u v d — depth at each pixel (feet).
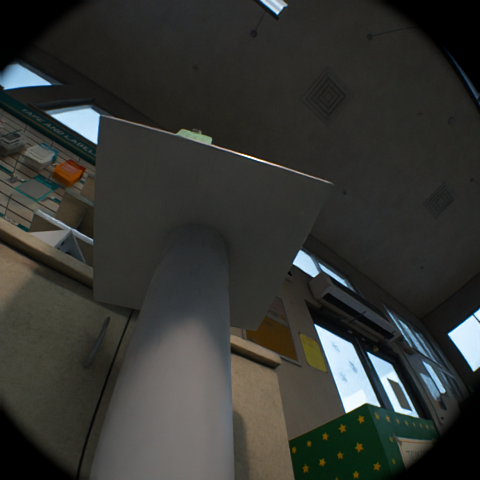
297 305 7.347
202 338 0.772
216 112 12.061
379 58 10.786
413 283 18.656
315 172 13.821
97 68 10.702
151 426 0.525
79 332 1.559
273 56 10.810
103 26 9.747
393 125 12.499
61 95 7.633
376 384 7.310
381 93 11.659
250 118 12.259
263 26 10.133
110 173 1.220
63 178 4.281
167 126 12.313
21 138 4.232
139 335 0.788
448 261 17.647
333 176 13.969
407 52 10.542
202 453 0.510
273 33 10.292
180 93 11.536
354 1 9.419
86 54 10.324
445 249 17.020
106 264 1.513
